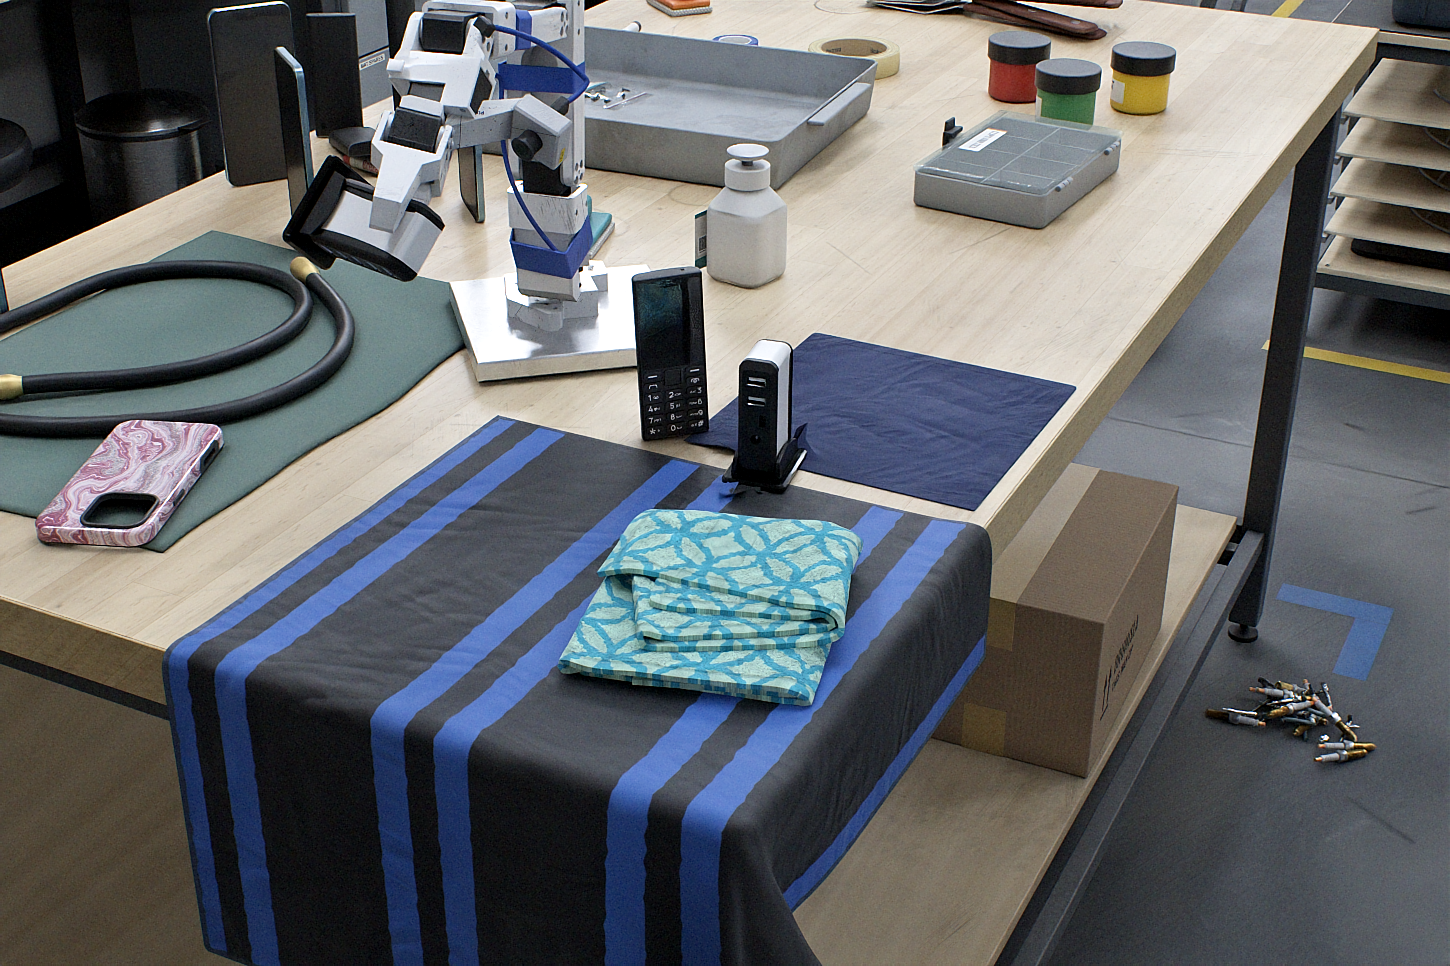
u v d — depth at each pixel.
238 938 1.198
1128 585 2.100
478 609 1.159
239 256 1.662
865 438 1.363
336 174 1.202
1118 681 2.168
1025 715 2.106
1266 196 1.907
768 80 2.076
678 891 1.008
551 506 1.273
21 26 4.003
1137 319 1.556
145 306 1.566
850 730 1.072
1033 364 1.478
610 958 1.044
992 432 1.372
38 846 1.391
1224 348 3.620
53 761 1.338
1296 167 2.405
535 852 1.038
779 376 1.274
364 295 1.588
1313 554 2.941
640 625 1.095
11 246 4.059
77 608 1.160
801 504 1.277
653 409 1.349
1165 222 1.753
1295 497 3.102
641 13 2.402
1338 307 3.797
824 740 1.046
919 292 1.604
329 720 1.073
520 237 1.449
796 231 1.729
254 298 1.582
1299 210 2.426
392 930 1.128
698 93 2.088
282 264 1.645
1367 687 2.624
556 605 1.163
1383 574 2.889
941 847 2.003
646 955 1.038
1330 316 3.757
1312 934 2.184
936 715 1.217
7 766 1.366
